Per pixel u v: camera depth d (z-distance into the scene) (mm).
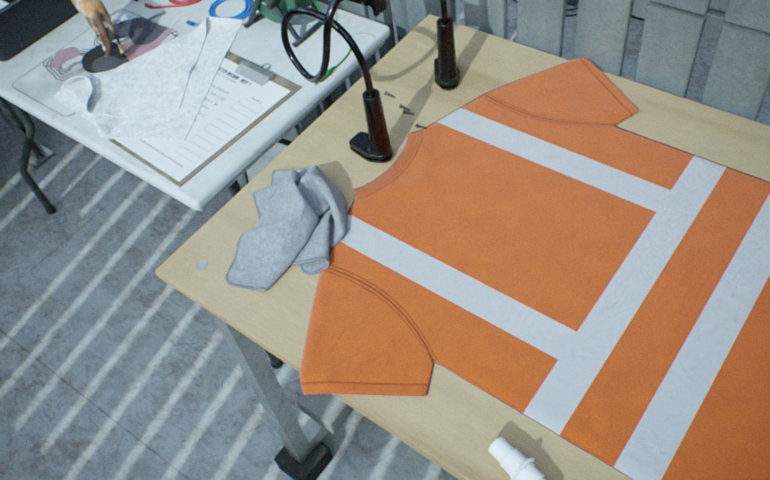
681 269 1013
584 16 1260
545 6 1297
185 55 1582
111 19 1712
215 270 1124
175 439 1839
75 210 2400
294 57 1163
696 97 2361
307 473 1676
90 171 2510
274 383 1430
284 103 1445
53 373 2010
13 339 2101
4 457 1868
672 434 871
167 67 1563
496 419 915
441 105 1294
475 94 1300
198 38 1615
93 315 2118
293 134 2212
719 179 1104
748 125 1171
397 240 1109
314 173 1150
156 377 1960
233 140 1391
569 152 1177
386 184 1186
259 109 1436
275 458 1709
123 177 2470
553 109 1244
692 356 930
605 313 985
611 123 1207
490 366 957
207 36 1620
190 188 1329
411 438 914
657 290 997
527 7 1324
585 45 1301
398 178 1192
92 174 2499
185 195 1321
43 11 1678
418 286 1051
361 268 1085
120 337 2057
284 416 1521
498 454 857
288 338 1030
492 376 947
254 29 1617
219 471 1771
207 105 1465
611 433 881
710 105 1225
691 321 961
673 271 1012
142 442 1845
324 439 1788
